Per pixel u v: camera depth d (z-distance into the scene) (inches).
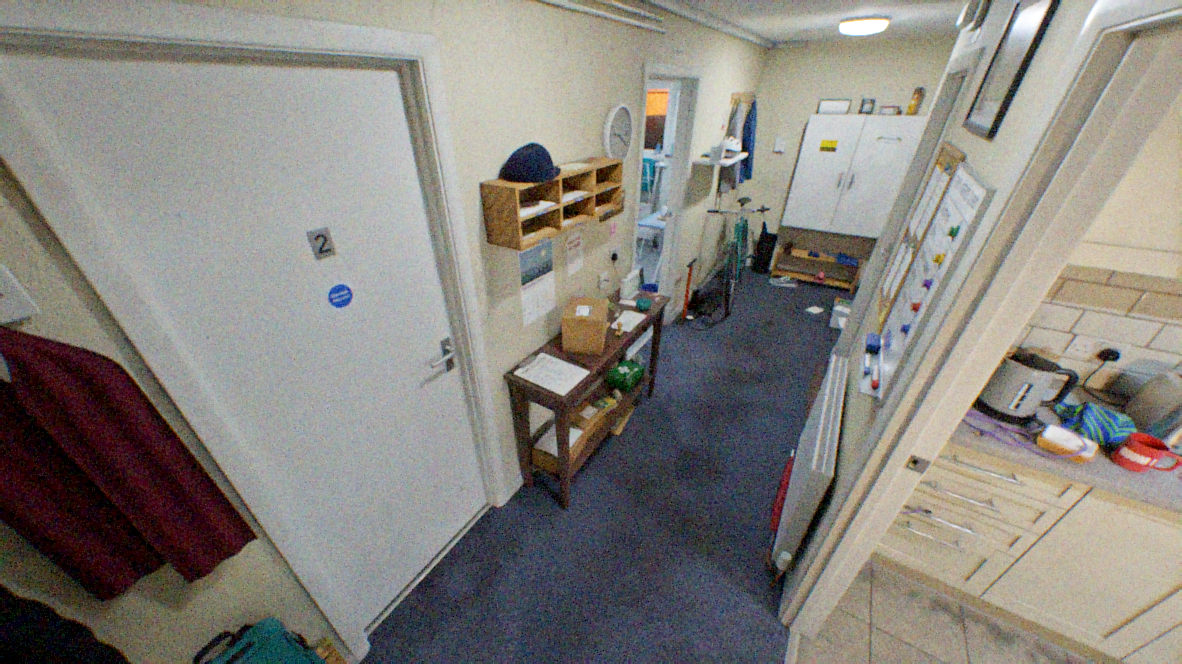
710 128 131.73
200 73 32.57
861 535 51.61
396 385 57.92
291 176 39.85
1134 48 24.97
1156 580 51.60
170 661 40.56
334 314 47.39
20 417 26.96
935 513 62.94
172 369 33.76
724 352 137.38
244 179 36.84
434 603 70.20
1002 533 58.99
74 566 31.77
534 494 89.15
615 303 98.62
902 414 42.35
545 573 74.52
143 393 31.27
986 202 35.57
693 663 62.72
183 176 33.43
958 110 62.97
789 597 64.45
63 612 32.77
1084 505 51.82
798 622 64.52
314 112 39.94
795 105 165.99
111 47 27.71
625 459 97.55
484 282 63.14
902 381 41.83
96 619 34.68
